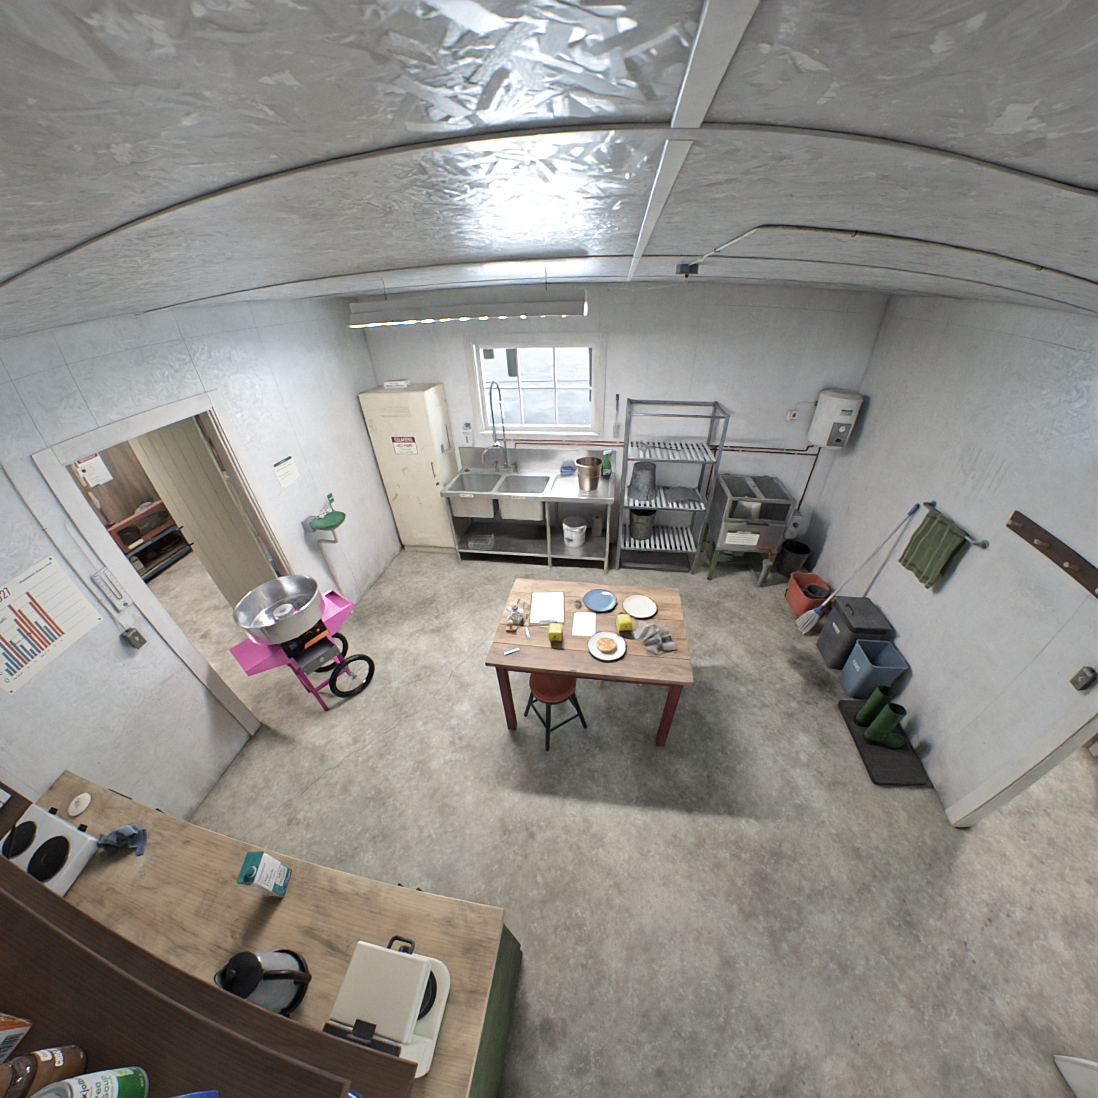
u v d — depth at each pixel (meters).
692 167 0.415
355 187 0.440
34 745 1.273
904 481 2.576
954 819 1.868
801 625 3.167
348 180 0.411
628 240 0.972
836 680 2.783
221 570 2.953
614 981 1.495
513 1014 1.404
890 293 2.501
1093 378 1.257
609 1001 1.436
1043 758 1.422
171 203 0.363
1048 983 1.181
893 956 1.443
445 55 0.195
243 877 0.989
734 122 0.290
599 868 1.878
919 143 0.265
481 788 2.233
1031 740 1.509
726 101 0.254
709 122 0.294
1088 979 1.157
